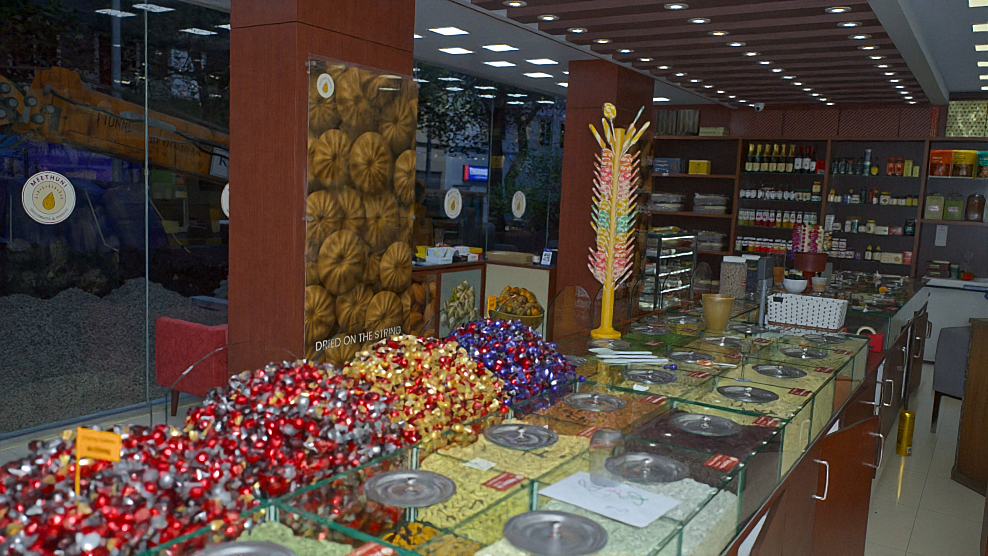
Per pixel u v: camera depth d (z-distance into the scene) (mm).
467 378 2083
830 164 8314
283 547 1287
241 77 3738
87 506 1234
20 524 1233
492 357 2323
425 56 6754
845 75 6353
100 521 1223
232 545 1287
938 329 7496
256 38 3661
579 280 6711
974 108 7672
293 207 3606
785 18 4630
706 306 3579
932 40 5453
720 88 7562
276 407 1606
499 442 1870
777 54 5578
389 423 1775
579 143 6619
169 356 4728
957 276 7505
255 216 3754
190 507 1344
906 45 5058
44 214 4271
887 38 5030
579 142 6618
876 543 3502
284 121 3597
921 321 6004
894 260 8006
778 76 6565
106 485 1278
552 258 7037
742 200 9001
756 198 8992
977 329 4212
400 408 1908
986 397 4133
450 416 1970
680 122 9369
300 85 3565
